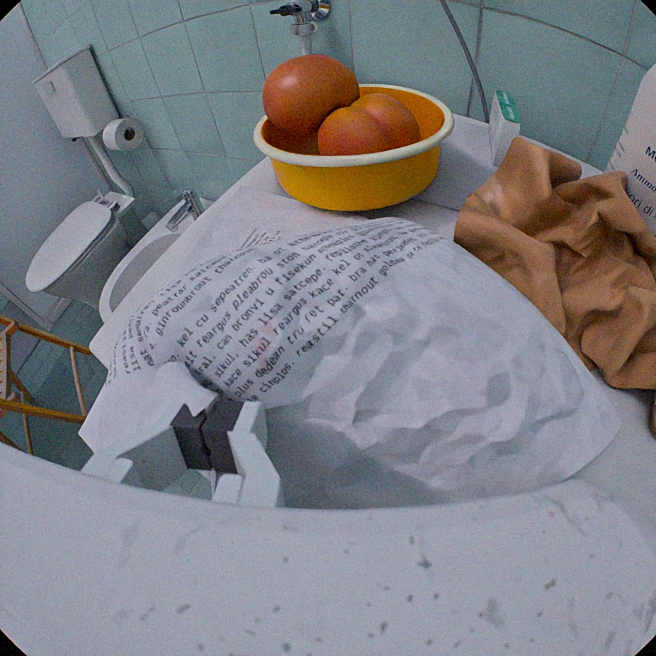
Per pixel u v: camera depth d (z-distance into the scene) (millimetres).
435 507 51
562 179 216
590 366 182
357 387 115
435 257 124
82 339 1291
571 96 291
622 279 166
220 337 104
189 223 970
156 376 100
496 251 188
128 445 73
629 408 165
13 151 800
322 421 120
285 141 307
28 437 940
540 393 104
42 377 1203
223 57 514
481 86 340
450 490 124
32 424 1077
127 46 548
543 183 199
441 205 273
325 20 376
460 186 285
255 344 107
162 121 779
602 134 302
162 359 100
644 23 129
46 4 400
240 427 85
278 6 375
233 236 275
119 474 62
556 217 219
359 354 112
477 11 265
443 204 272
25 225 1021
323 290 111
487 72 339
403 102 285
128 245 1203
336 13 358
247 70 527
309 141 331
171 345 99
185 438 86
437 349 112
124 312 247
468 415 113
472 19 280
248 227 279
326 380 113
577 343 194
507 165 228
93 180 1269
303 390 114
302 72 213
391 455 124
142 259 961
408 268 117
